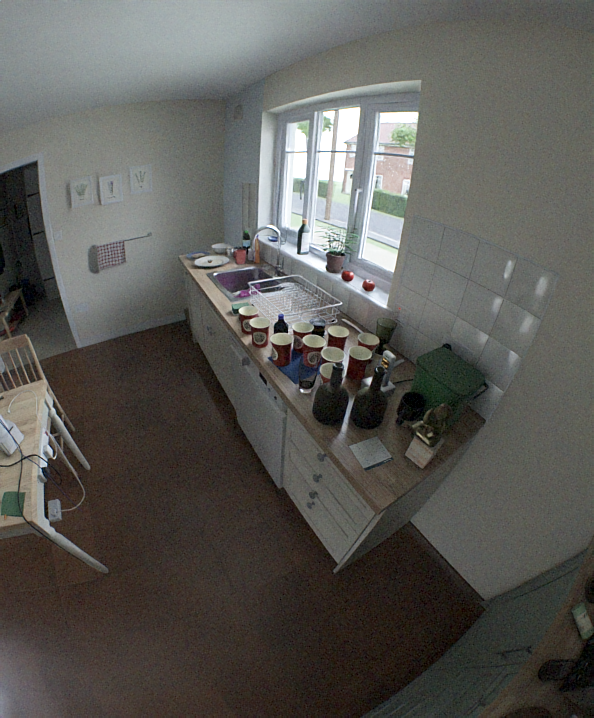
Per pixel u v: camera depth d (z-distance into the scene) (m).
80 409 1.970
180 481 1.621
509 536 0.885
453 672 0.502
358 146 1.254
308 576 1.217
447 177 0.824
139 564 1.143
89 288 2.421
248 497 1.588
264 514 1.506
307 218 1.840
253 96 1.677
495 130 0.592
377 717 0.443
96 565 0.967
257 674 0.756
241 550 1.313
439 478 1.031
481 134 0.640
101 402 2.067
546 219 0.582
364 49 0.805
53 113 1.210
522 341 0.768
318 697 0.658
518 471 0.847
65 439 1.344
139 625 0.860
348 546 1.007
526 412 0.800
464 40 0.463
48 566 0.943
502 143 0.596
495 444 0.935
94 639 0.705
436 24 0.490
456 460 1.030
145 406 2.097
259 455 1.686
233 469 1.740
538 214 0.599
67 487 1.406
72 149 1.614
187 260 2.205
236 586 1.142
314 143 1.543
